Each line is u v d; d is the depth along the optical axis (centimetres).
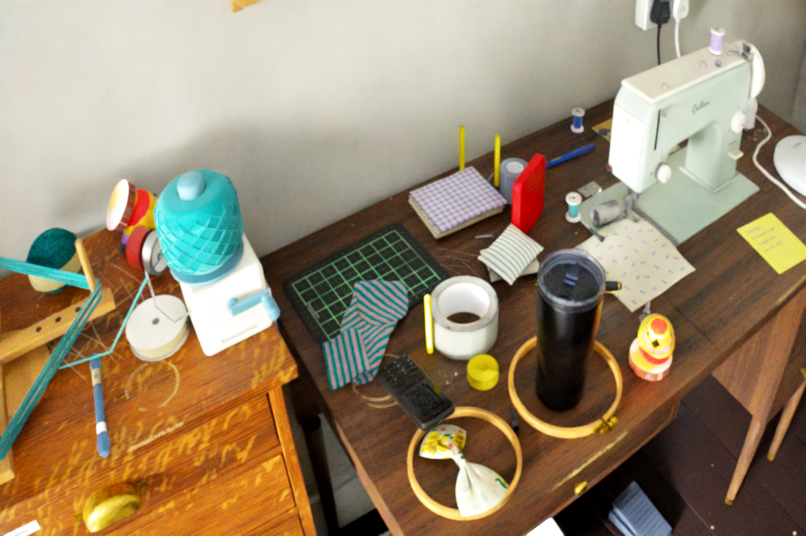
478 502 82.5
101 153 97.9
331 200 126.3
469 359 101.0
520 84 138.9
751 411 146.3
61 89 89.9
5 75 83.8
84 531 75.2
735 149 123.0
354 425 94.0
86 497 73.2
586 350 87.7
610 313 105.9
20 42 83.2
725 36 171.6
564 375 89.5
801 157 128.7
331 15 109.7
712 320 103.2
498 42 130.9
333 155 122.2
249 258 80.0
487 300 103.1
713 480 170.0
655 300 107.2
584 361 89.0
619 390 93.8
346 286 113.1
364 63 117.2
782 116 209.9
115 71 93.7
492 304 101.7
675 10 146.6
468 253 117.6
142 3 91.6
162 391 77.4
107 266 94.0
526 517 84.5
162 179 105.8
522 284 111.6
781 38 189.2
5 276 96.2
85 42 89.1
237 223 76.8
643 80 108.4
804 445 173.3
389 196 133.3
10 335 82.5
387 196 133.1
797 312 126.7
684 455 176.7
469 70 130.2
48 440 72.2
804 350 137.8
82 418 74.6
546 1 132.7
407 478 87.6
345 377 99.0
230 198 75.2
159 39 95.5
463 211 122.4
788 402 159.6
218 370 79.5
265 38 105.2
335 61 114.0
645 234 118.1
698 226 119.2
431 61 124.6
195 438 78.8
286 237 124.4
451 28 123.7
